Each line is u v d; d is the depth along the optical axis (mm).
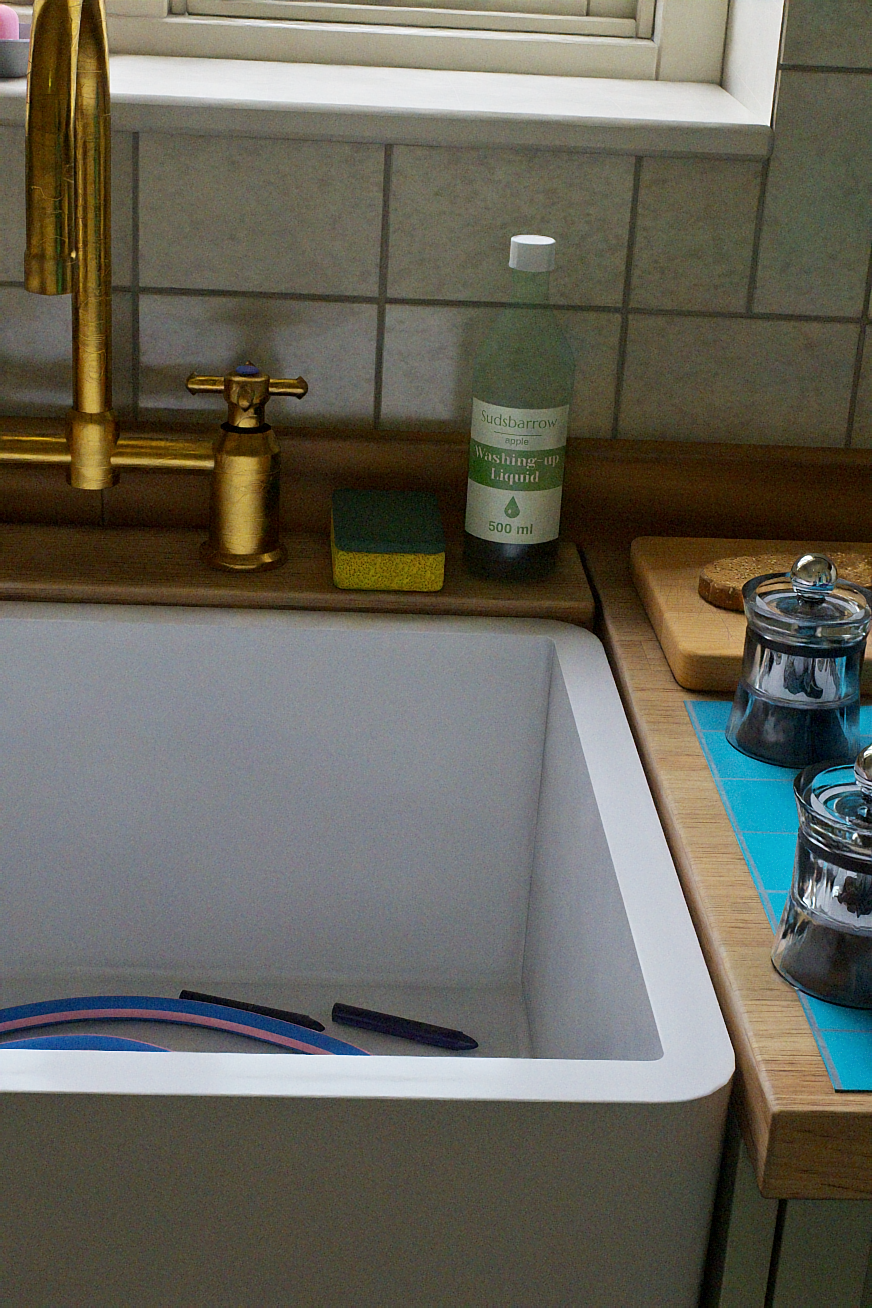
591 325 1317
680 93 1369
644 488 1330
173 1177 792
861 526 1347
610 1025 951
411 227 1288
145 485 1313
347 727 1230
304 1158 791
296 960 1285
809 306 1320
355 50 1410
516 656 1218
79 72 1146
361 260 1294
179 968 1283
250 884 1265
